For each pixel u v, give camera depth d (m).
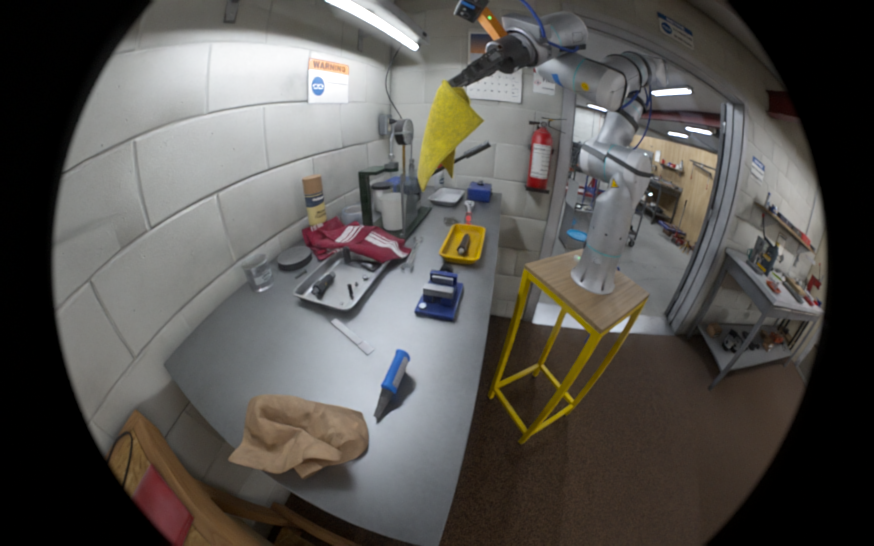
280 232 0.702
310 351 0.406
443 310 0.504
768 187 0.548
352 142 0.992
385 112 1.208
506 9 0.804
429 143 0.398
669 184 3.540
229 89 0.356
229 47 0.282
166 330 0.302
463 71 0.340
